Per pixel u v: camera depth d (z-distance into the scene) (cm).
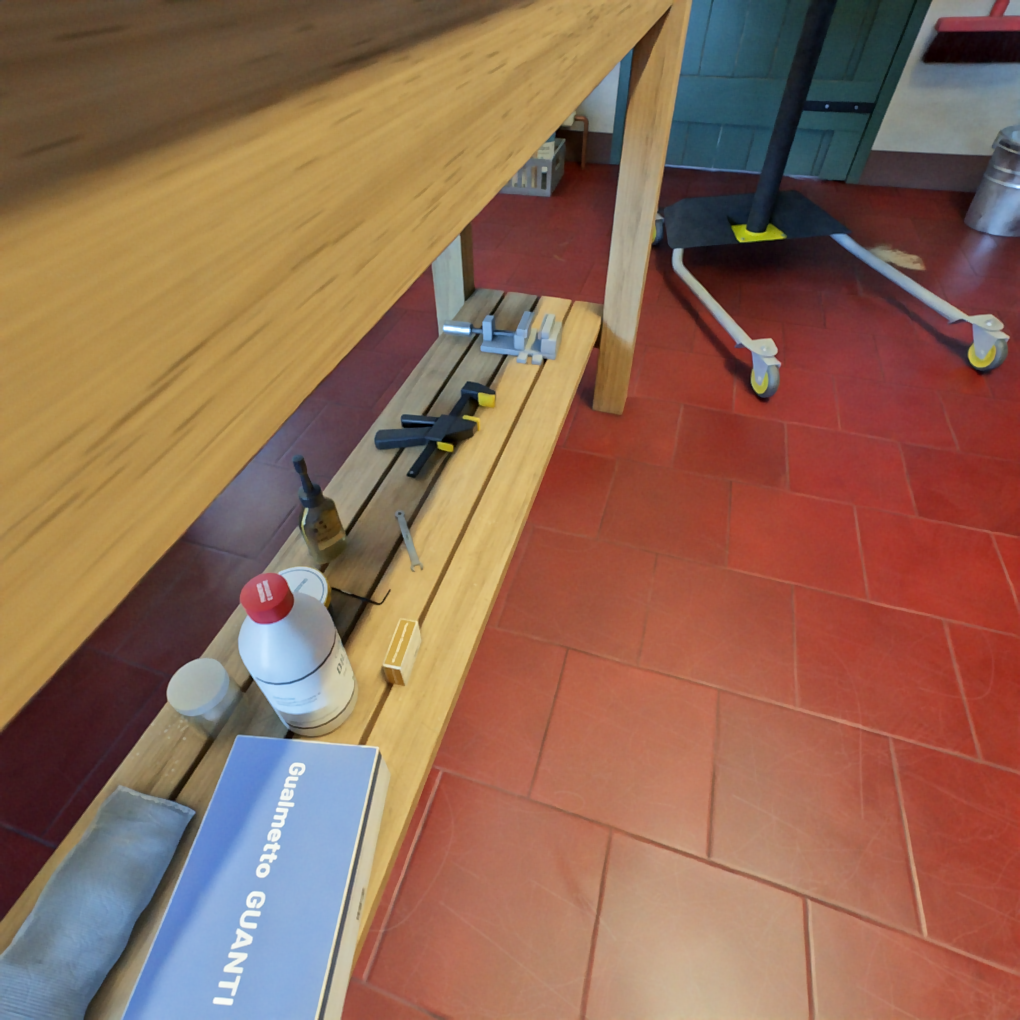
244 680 55.3
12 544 8.0
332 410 117.7
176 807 45.7
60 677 77.3
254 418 12.3
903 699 73.5
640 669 76.9
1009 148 162.5
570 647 79.4
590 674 76.6
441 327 113.8
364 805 42.0
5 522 7.8
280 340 12.6
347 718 52.3
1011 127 170.4
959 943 56.7
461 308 106.0
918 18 176.0
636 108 79.0
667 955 56.0
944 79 183.2
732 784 66.7
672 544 91.8
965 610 82.6
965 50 172.6
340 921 37.3
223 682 48.7
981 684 74.8
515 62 22.8
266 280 11.8
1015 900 59.1
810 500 98.1
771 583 86.3
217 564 90.3
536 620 82.5
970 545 90.8
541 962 55.7
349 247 14.4
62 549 8.7
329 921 37.2
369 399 120.1
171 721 52.6
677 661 77.7
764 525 94.3
